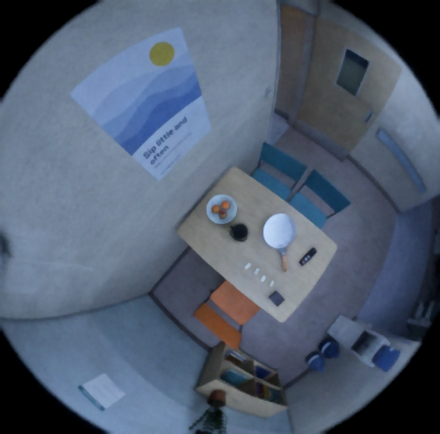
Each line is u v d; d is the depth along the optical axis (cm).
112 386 32.4
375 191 157.1
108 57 17.1
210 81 50.7
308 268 94.2
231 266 105.0
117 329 87.8
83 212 45.2
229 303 123.6
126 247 83.1
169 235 121.9
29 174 18.1
